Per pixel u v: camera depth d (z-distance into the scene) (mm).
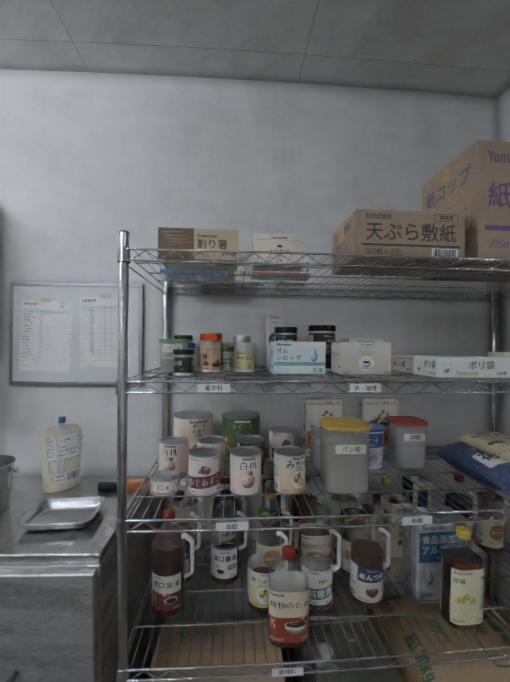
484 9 1111
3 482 1057
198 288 1436
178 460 1120
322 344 1076
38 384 1379
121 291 846
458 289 1422
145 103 1422
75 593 831
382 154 1489
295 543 1341
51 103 1396
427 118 1503
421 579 1083
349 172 1479
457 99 1513
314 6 1119
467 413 1514
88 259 1406
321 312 1471
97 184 1409
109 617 925
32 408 1391
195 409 1435
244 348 1120
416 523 891
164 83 1427
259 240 1005
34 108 1392
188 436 1246
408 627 1192
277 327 1238
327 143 1473
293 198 1463
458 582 972
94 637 836
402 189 1495
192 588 1434
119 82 1414
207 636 1134
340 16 1153
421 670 1054
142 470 1420
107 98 1411
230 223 1445
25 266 1390
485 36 1213
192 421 1246
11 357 1372
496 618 1217
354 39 1243
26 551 866
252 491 1002
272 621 922
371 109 1486
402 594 1495
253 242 1004
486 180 954
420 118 1501
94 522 1017
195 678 860
